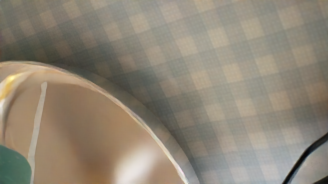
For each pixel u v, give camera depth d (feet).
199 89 0.788
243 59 0.726
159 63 0.795
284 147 0.753
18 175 0.328
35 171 1.044
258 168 0.792
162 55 0.787
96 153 0.934
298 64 0.692
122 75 0.840
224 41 0.730
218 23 0.722
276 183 0.785
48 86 0.925
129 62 0.821
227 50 0.734
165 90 0.812
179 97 0.808
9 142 1.047
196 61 0.771
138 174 0.907
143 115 0.784
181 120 0.825
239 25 0.707
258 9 0.682
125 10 0.779
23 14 0.882
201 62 0.767
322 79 0.688
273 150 0.763
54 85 0.917
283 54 0.695
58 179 1.017
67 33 0.855
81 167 0.969
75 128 0.935
